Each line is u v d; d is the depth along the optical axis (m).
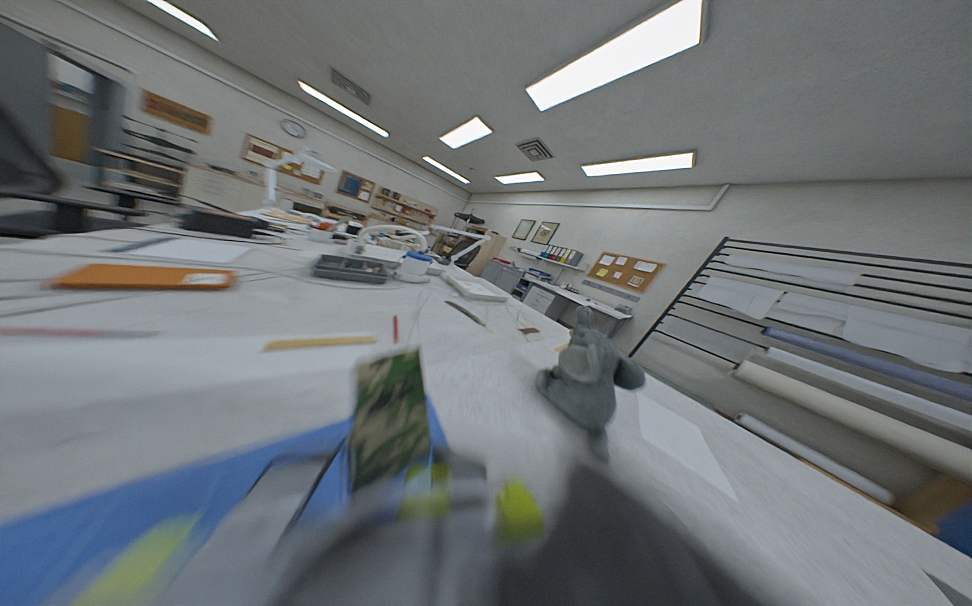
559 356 0.426
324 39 1.865
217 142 3.090
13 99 2.461
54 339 0.241
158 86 2.629
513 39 1.340
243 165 3.340
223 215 0.734
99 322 0.278
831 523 0.333
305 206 4.021
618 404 0.478
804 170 1.630
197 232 0.704
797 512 0.333
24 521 0.131
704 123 1.502
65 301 0.293
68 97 4.226
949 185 1.330
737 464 0.403
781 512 0.324
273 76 2.849
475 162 3.623
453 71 1.760
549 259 3.122
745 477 0.375
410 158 4.591
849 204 1.571
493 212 5.017
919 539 0.359
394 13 1.420
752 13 0.908
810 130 1.317
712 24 0.981
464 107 2.197
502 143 2.688
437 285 1.001
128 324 0.289
